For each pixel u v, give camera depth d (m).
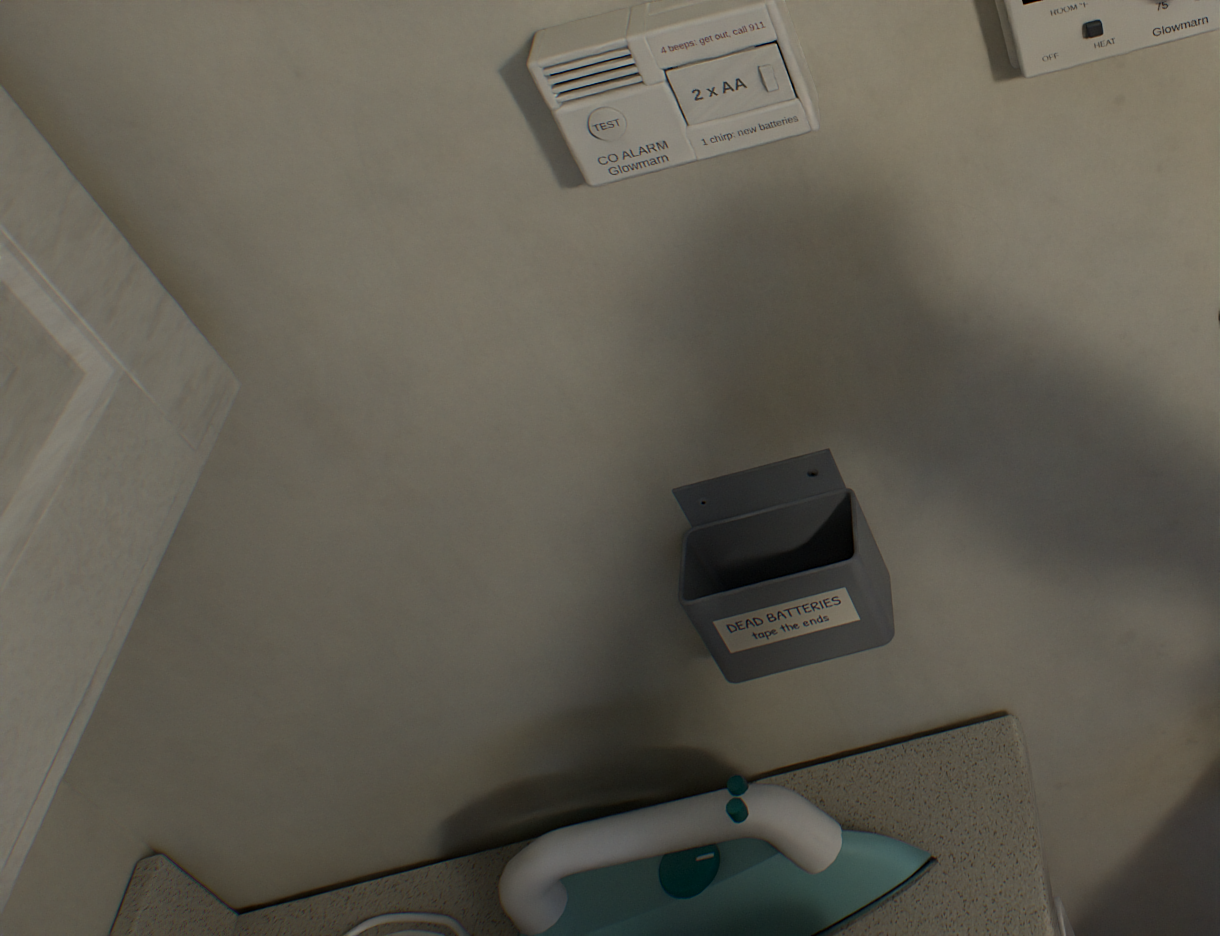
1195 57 0.713
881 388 0.821
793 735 1.023
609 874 0.908
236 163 0.662
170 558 0.813
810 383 0.809
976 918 0.914
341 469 0.792
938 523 0.904
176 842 0.982
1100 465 0.894
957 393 0.834
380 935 0.990
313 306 0.720
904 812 0.983
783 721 1.010
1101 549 0.947
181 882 0.974
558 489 0.829
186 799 0.954
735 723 1.002
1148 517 0.934
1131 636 1.015
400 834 1.019
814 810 0.890
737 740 1.015
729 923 0.888
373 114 0.658
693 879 0.886
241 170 0.665
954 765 1.005
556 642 0.915
